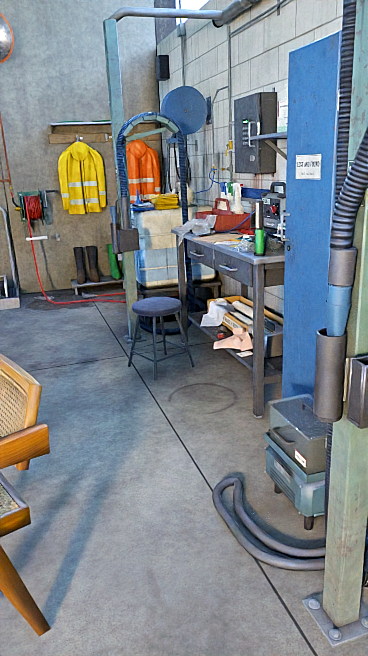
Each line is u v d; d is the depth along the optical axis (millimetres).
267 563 1746
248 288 4068
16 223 5538
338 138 1194
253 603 1610
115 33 3383
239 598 1631
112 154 5645
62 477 2316
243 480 2230
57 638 1523
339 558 1427
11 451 1334
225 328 3431
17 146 5320
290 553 1773
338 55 1852
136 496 2158
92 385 3276
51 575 1760
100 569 1776
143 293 4285
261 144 3286
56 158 5474
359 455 1321
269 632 1509
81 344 4046
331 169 1988
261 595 1638
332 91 1913
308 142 2114
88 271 5942
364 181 1058
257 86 3458
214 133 4284
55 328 4483
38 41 5102
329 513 1445
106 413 2896
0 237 5528
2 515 1409
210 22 4044
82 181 5594
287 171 2307
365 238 1130
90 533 1953
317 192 2102
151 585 1698
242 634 1507
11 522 1421
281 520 1973
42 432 1381
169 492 2173
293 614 1565
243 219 3442
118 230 3691
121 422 2786
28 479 2313
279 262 2523
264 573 1725
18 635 1539
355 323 1202
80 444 2584
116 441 2596
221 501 2047
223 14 3549
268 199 3146
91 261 5757
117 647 1485
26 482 2291
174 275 4346
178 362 3585
